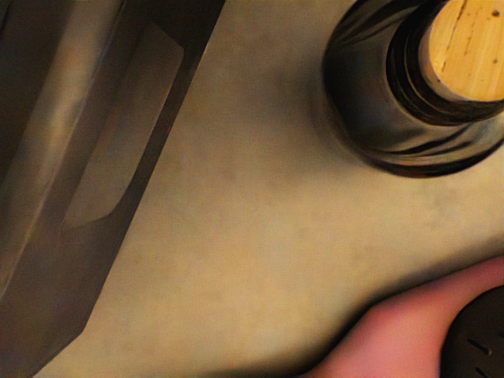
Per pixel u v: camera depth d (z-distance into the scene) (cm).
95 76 10.2
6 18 9.6
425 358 17.1
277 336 19.0
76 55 9.7
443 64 8.5
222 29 18.7
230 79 18.7
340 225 18.7
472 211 18.5
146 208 19.1
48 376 19.5
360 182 18.6
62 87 9.7
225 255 19.0
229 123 18.8
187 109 18.8
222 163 18.9
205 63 18.7
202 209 19.0
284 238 18.9
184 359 19.2
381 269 18.7
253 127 18.8
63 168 10.6
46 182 10.1
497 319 16.6
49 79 9.6
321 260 18.8
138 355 19.3
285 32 18.6
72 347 19.4
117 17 10.0
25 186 9.9
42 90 9.7
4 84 9.7
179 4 13.1
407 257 18.7
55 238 11.8
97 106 10.8
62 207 11.4
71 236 12.8
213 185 18.9
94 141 11.5
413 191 18.6
